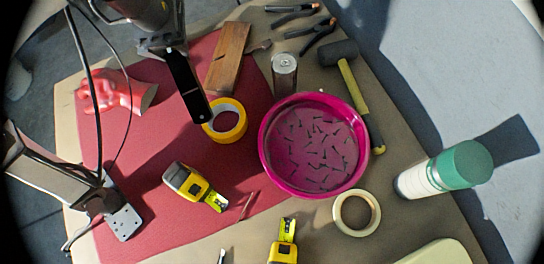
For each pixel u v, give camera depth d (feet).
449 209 1.734
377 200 1.782
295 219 1.757
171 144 1.986
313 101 1.987
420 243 1.663
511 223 1.456
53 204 4.565
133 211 1.768
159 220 1.777
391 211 1.751
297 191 1.640
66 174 1.130
